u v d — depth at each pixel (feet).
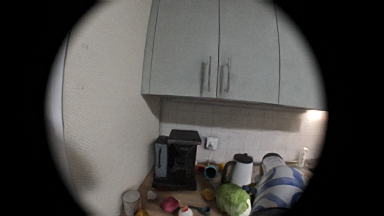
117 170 1.307
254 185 1.224
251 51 1.633
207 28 1.665
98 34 0.834
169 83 1.805
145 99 2.087
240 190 1.354
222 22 1.630
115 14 0.970
